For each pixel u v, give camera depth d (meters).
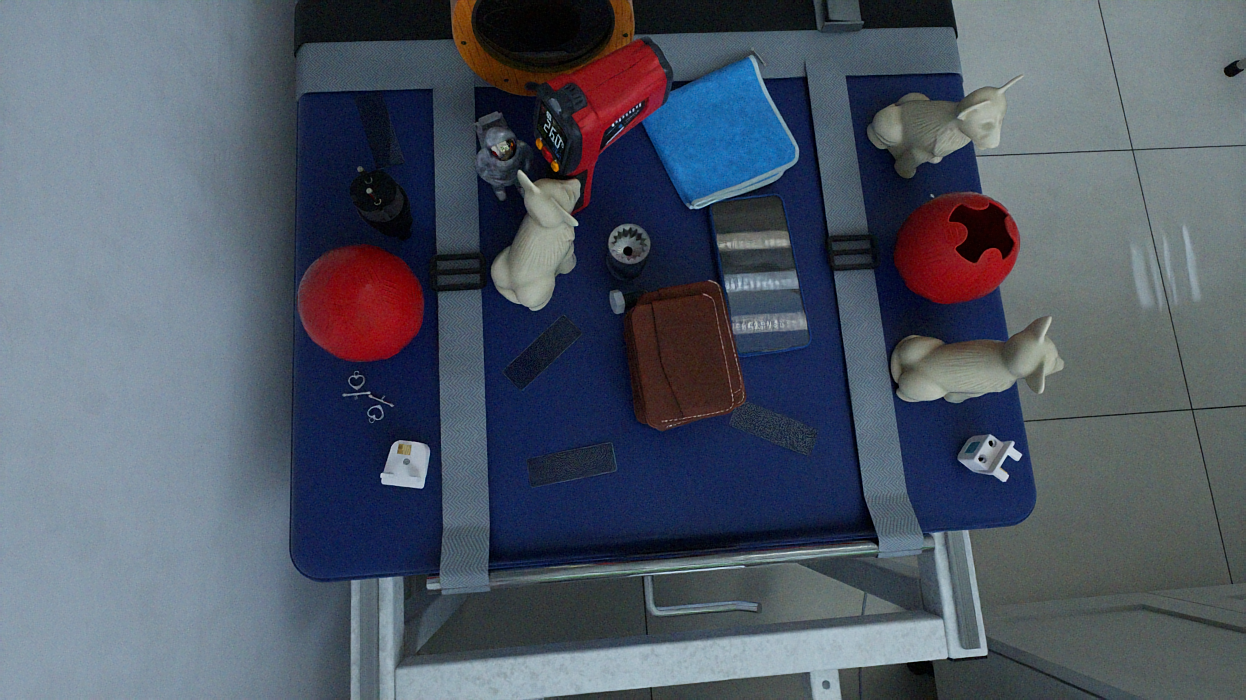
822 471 0.531
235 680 0.538
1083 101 1.405
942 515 0.532
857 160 0.578
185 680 0.473
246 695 0.553
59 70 0.389
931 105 0.533
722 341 0.490
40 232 0.368
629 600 1.163
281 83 0.698
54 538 0.365
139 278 0.450
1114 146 1.389
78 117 0.402
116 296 0.426
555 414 0.528
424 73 0.572
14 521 0.340
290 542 0.509
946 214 0.488
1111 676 0.702
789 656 0.591
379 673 0.566
